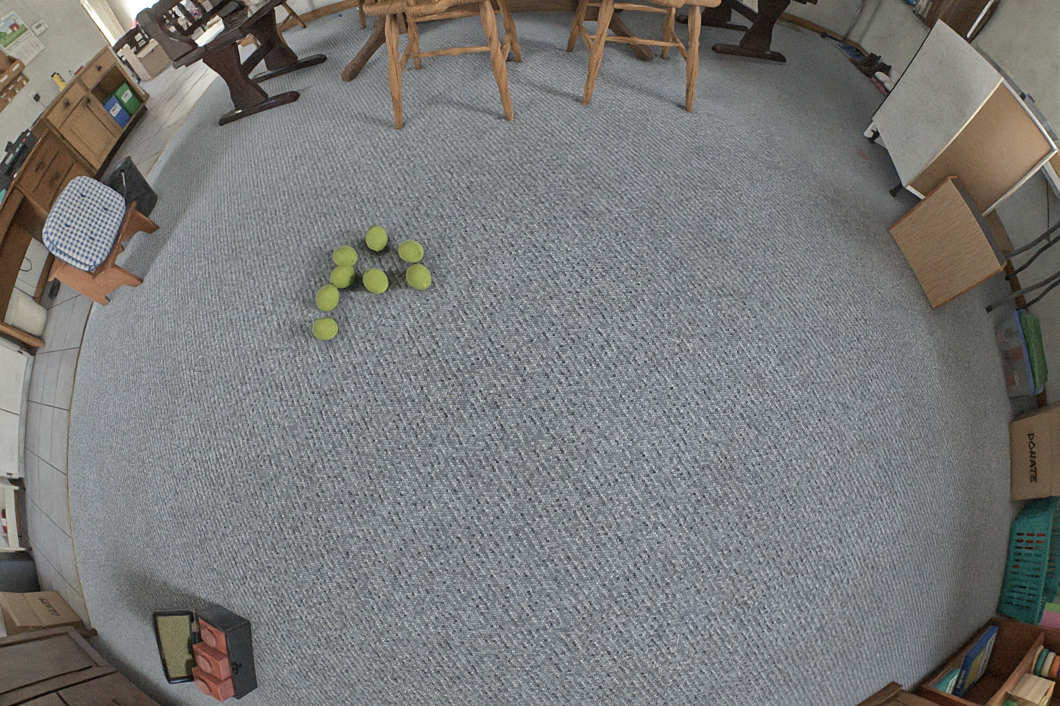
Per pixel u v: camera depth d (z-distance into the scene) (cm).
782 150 103.6
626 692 55.7
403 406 77.8
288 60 124.6
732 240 90.3
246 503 70.0
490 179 97.8
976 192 65.7
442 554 67.5
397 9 67.4
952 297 72.9
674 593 63.4
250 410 77.6
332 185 100.0
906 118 80.0
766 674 53.7
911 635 47.9
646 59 118.9
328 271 89.5
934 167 73.2
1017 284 81.3
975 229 55.5
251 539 67.1
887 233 92.8
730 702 51.9
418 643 60.7
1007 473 59.0
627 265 87.8
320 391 79.1
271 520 69.0
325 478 72.6
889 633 50.7
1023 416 60.0
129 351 84.0
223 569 63.9
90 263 67.8
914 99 71.6
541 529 69.1
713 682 54.8
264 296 87.9
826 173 100.9
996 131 38.2
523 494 71.5
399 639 60.8
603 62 119.6
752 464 71.6
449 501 71.2
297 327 84.5
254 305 87.2
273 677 54.3
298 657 57.4
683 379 78.4
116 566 58.6
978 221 54.1
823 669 51.2
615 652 59.5
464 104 110.5
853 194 98.1
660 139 103.2
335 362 81.3
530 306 84.7
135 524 65.2
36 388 79.5
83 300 93.8
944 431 69.5
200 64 166.0
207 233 97.5
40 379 81.2
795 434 73.2
